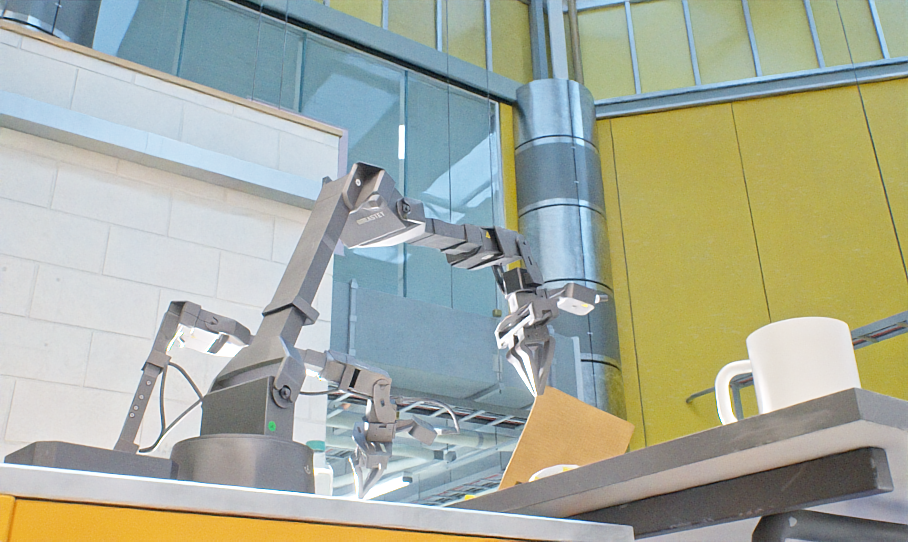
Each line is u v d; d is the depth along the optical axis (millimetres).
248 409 783
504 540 627
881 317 7702
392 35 8217
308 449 779
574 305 1281
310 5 7802
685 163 8730
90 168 3570
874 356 7580
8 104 3376
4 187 3352
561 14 9628
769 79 8832
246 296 3731
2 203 3327
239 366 833
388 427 1531
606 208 8714
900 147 8313
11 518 469
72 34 6091
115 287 3442
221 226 3790
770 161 8541
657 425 7735
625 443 1234
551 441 1217
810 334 711
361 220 1021
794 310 7893
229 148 3957
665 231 8476
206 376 3511
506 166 8513
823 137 8525
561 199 8147
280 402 781
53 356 3223
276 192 3913
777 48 9072
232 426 789
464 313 6220
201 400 1313
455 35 8879
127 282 3478
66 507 484
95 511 491
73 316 3314
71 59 3699
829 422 576
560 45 9413
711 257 8267
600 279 7915
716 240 8326
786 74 8810
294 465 751
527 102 8704
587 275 7853
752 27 9192
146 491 508
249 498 538
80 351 3281
